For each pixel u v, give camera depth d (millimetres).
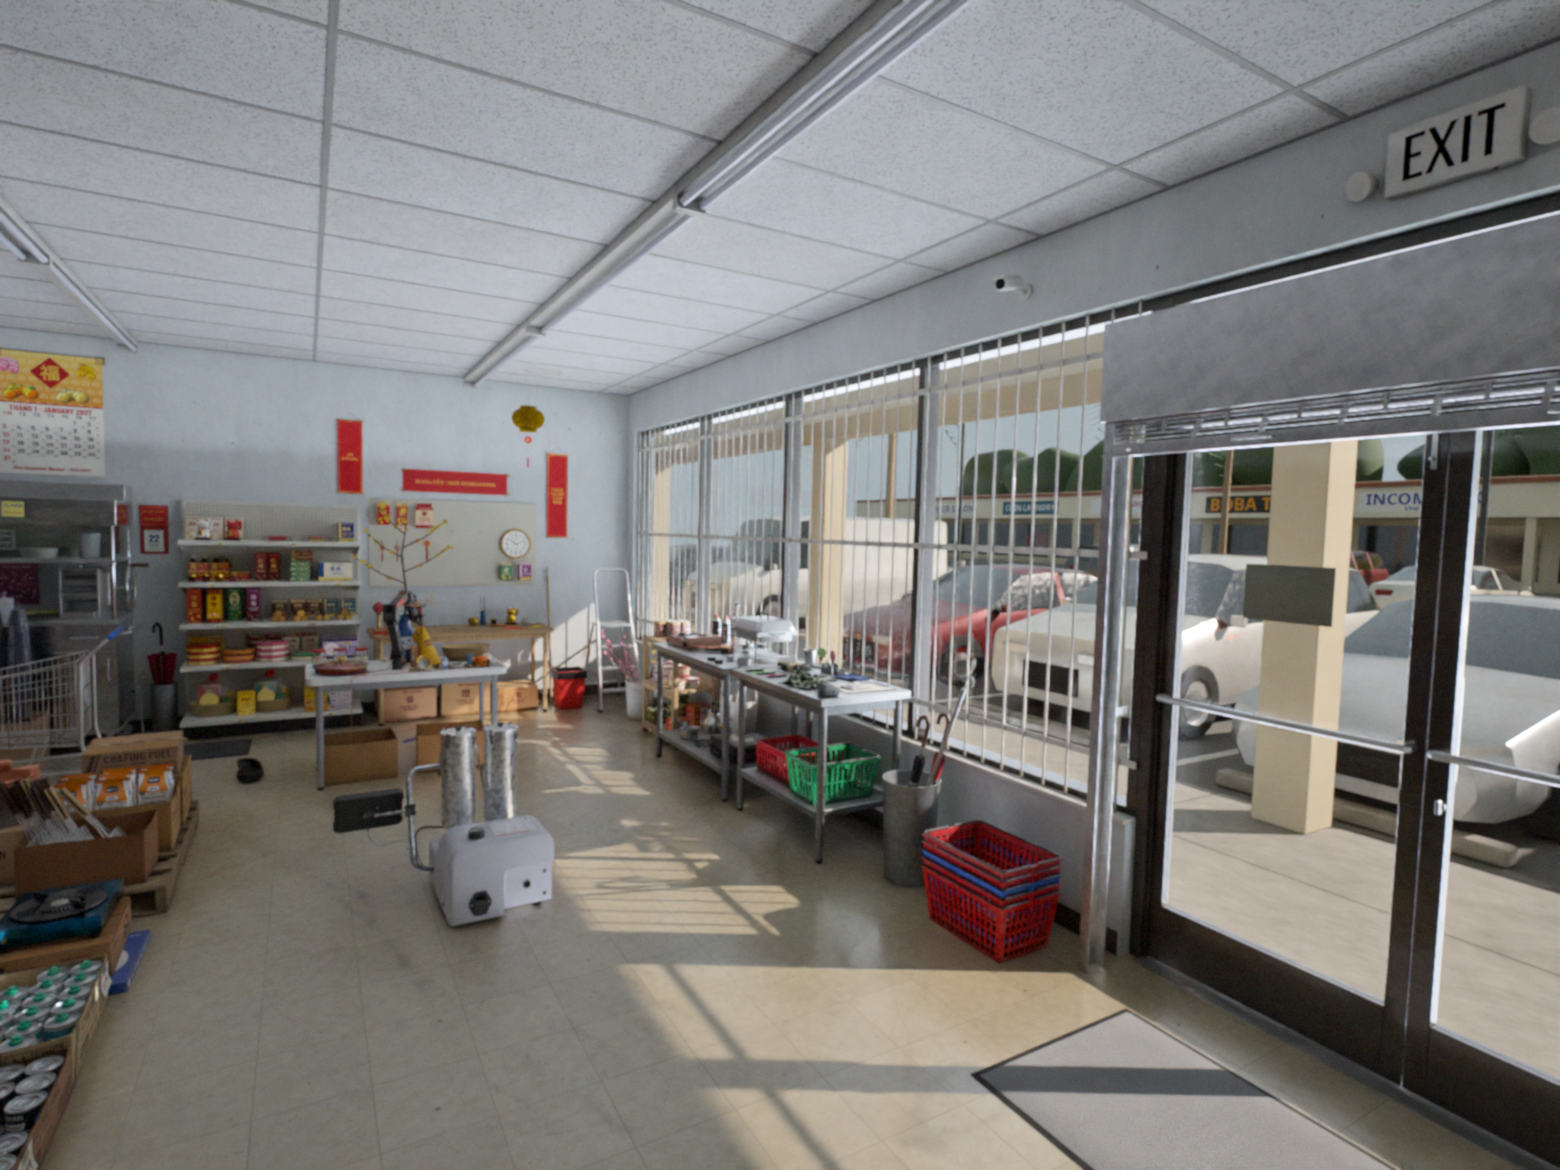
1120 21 2088
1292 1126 2358
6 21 2202
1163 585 3202
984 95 2455
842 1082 2512
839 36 2168
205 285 4667
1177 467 3162
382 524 7062
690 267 4139
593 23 2149
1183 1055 2672
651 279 4352
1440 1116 2419
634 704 7132
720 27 2154
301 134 2810
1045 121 2599
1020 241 3662
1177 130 2637
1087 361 3462
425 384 7259
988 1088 2498
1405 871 2519
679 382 7108
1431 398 2205
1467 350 2093
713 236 3691
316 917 3474
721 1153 2214
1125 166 2902
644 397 7842
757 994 2977
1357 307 2310
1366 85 2351
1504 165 2205
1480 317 2069
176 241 3934
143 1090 2403
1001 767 3899
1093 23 2098
